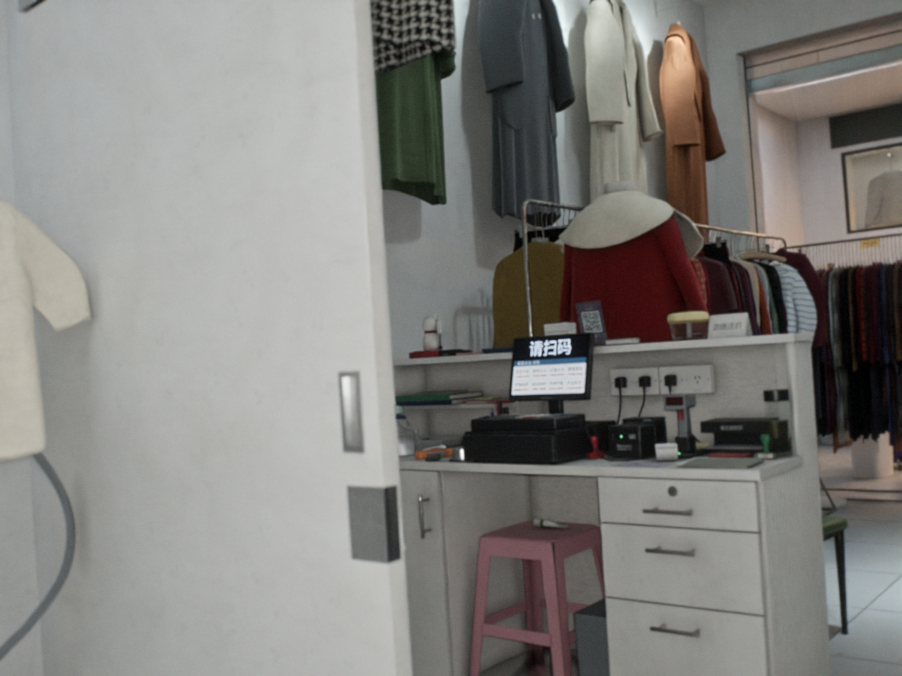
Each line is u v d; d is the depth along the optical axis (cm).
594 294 320.3
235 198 182.4
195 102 189.8
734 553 231.3
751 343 258.9
